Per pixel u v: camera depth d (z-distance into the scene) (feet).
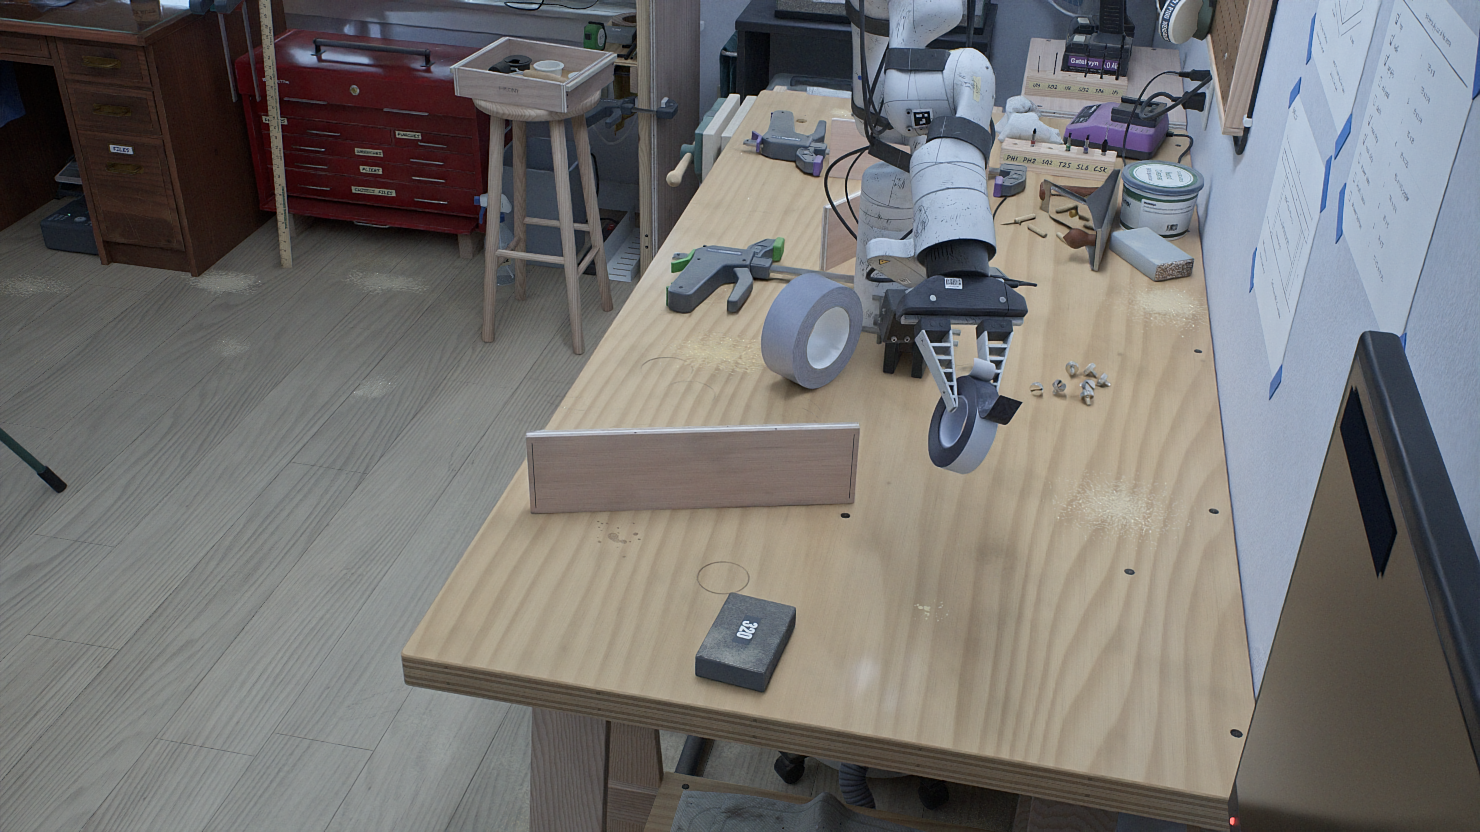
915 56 4.441
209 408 10.749
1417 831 1.791
